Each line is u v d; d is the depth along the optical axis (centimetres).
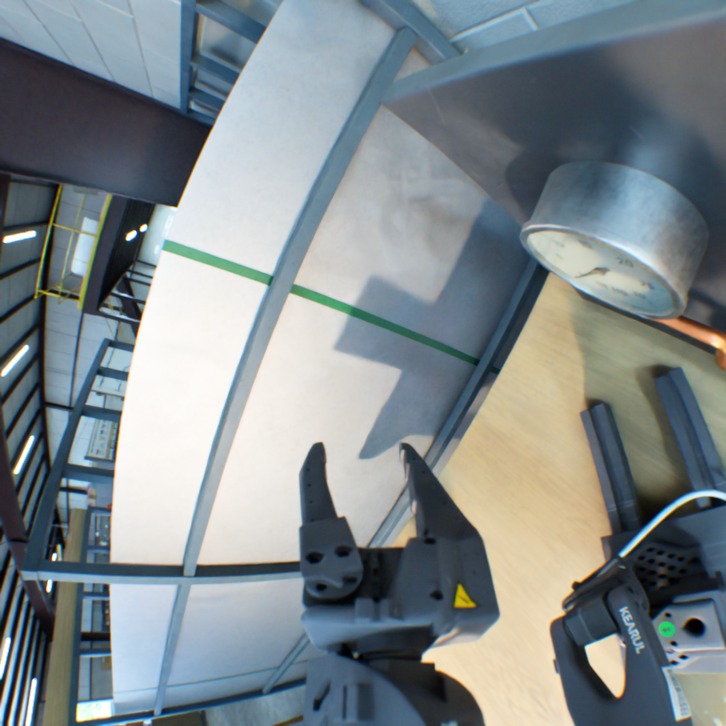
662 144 8.4
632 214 10.9
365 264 55.8
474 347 78.1
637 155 9.8
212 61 67.6
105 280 672.0
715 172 7.8
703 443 21.0
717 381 22.6
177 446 54.1
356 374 65.4
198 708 105.6
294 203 45.8
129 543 57.4
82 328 1225.2
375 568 10.4
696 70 5.3
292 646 113.9
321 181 43.3
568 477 33.4
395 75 39.0
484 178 20.5
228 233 43.5
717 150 7.0
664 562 19.8
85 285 572.6
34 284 993.7
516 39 8.9
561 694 25.5
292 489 71.4
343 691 7.5
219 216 41.8
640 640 12.3
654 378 25.7
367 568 10.9
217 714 309.1
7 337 835.3
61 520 1510.0
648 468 26.6
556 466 34.8
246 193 42.0
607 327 32.8
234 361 52.7
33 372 1131.3
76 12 55.6
